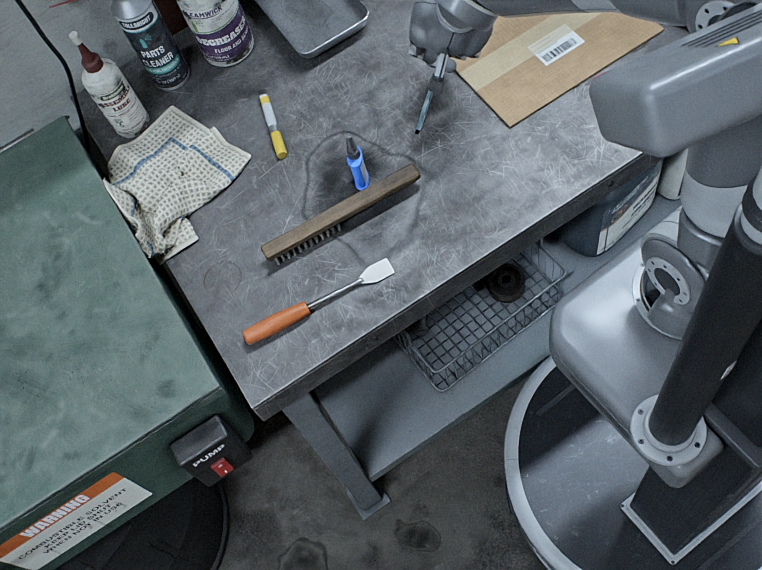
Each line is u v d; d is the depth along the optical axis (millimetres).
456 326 1881
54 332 1161
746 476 1024
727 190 813
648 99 444
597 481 1640
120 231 1219
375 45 1379
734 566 1535
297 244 1201
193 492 1804
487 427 1993
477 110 1288
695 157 815
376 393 1841
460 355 1717
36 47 1342
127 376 1112
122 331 1144
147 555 1624
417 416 1803
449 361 1847
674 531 1438
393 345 1885
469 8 952
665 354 1062
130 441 1071
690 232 893
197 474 1169
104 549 1477
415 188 1244
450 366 1841
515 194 1212
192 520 1783
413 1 1409
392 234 1216
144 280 1175
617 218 1785
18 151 1319
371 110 1321
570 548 1594
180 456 1128
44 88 1407
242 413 1233
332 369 1180
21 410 1115
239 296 1211
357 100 1335
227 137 1344
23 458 1084
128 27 1277
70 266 1206
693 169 831
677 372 822
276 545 1950
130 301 1163
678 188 1885
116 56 1439
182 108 1386
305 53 1350
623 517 1603
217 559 1936
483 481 1939
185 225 1271
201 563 1868
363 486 1797
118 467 1112
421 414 1804
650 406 1029
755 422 945
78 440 1083
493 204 1211
